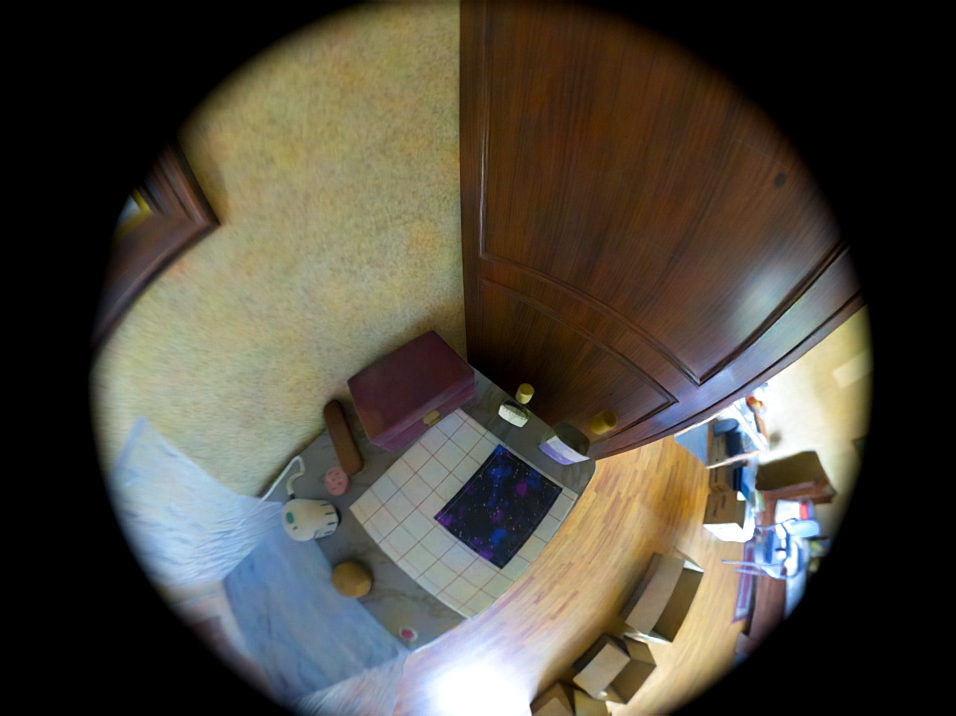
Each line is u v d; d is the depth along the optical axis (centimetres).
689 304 11.4
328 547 16.5
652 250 11.6
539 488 26.0
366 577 13.5
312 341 21.6
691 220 6.3
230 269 6.4
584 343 27.0
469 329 49.8
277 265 11.5
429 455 29.3
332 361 26.7
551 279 23.9
